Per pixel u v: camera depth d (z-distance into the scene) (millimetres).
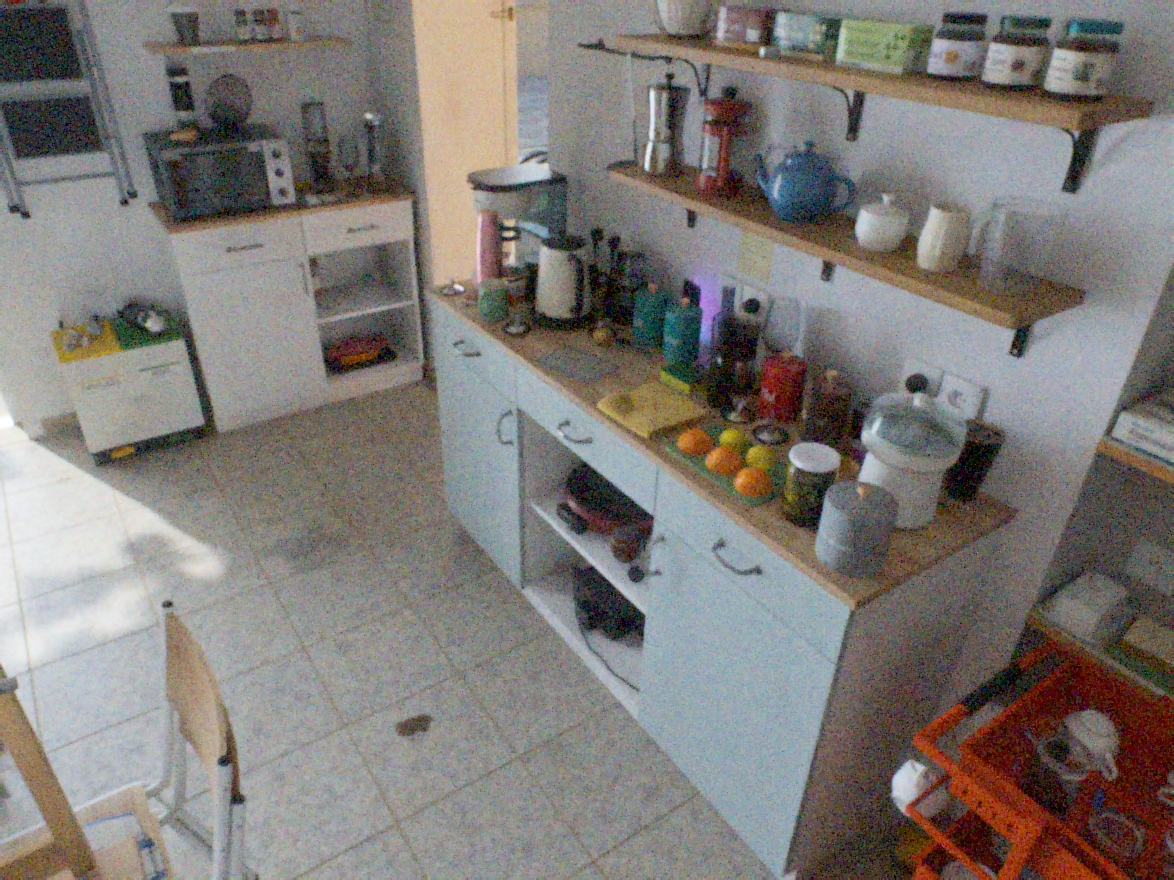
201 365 3269
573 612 2413
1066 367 1398
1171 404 1376
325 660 2376
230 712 2211
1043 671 1805
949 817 1908
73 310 3239
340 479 3160
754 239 1914
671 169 1897
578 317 2205
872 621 1419
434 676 2333
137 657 2369
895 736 1760
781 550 1437
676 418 1774
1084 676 1390
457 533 2892
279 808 1973
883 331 1687
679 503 1675
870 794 1840
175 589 2616
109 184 3119
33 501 2997
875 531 1319
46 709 2206
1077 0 1232
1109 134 1246
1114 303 1307
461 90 3240
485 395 2324
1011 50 1197
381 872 1844
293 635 2457
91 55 2914
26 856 845
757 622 1569
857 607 1330
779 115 1754
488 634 2478
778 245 1858
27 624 2471
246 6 3115
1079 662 1391
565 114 2398
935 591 1523
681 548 1715
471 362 2340
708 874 1857
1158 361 1375
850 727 1585
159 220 3024
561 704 2258
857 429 1686
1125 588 1555
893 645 1523
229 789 1069
